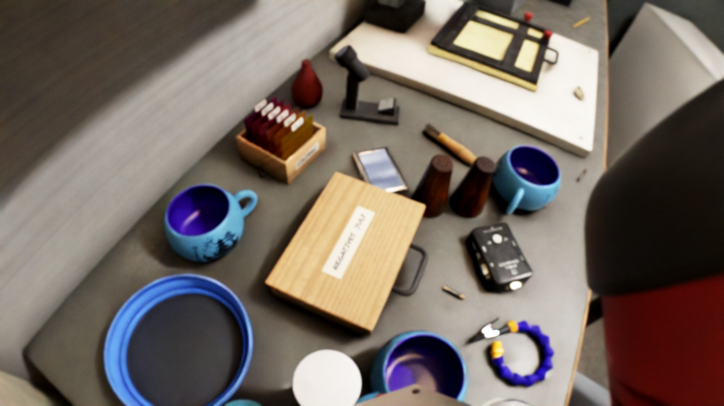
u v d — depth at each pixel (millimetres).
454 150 639
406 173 623
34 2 280
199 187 512
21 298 395
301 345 451
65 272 451
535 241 555
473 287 507
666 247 58
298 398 312
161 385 406
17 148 329
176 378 412
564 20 1044
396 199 533
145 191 539
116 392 370
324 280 456
